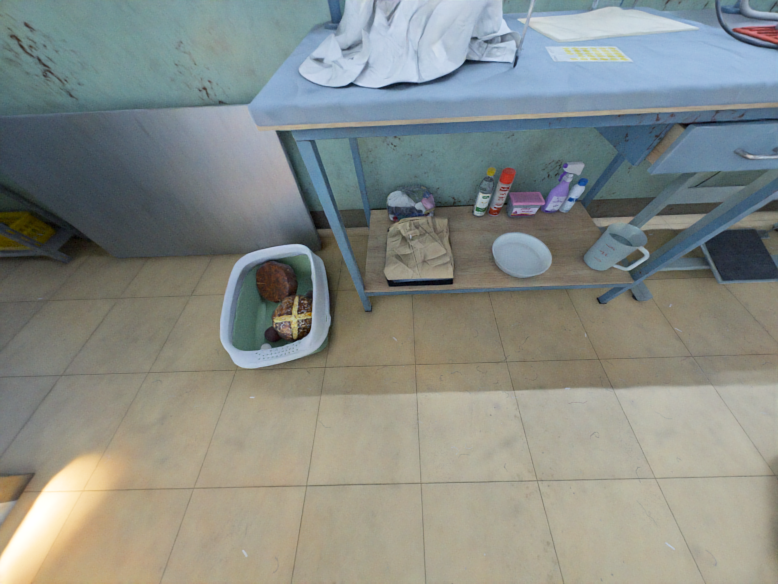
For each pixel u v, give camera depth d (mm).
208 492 762
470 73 402
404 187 1187
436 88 370
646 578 634
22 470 811
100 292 1217
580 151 1047
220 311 1131
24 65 761
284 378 950
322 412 879
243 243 1276
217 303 1157
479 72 404
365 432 839
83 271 1299
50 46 725
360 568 661
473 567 655
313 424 858
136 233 1214
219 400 913
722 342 972
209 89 826
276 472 785
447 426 841
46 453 836
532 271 955
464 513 715
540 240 1049
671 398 866
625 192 1243
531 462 777
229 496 755
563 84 362
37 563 687
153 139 888
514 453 792
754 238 1095
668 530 681
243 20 688
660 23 529
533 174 1140
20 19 677
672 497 720
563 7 680
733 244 1089
